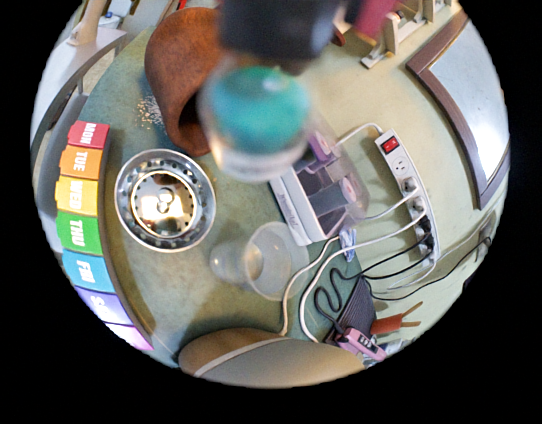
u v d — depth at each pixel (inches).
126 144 3.86
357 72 12.02
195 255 3.68
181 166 4.59
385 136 9.42
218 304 2.85
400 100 9.26
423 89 7.45
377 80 10.67
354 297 6.11
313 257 6.98
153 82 3.67
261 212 6.78
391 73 9.58
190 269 3.24
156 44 3.32
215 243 4.45
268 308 3.60
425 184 7.41
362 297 6.59
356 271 8.63
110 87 3.85
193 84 2.97
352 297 5.97
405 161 8.16
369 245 10.03
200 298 2.68
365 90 11.59
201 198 4.60
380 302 6.63
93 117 2.84
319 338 2.81
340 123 13.38
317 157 5.50
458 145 5.01
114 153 3.32
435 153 6.92
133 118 4.51
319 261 7.04
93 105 2.90
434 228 5.26
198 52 3.08
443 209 5.56
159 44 3.30
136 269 2.00
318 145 6.17
